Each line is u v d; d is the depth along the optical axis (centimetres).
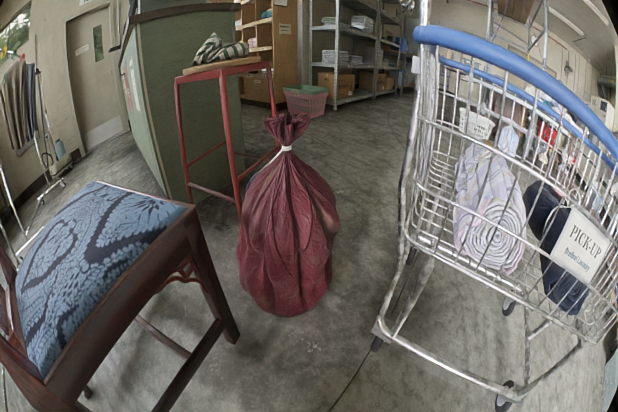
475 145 44.1
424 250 30.6
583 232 9.6
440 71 537.5
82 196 36.7
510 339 49.2
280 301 63.2
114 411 34.3
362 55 351.3
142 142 123.0
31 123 78.4
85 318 18.0
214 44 61.7
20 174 113.8
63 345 13.5
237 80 108.3
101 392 36.7
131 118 157.2
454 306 65.9
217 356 56.6
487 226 26.2
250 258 61.8
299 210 53.4
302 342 61.6
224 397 47.6
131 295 25.7
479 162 34.9
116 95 246.1
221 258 86.7
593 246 8.0
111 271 23.6
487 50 12.7
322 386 51.3
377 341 53.0
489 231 26.7
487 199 26.5
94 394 34.9
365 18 268.1
